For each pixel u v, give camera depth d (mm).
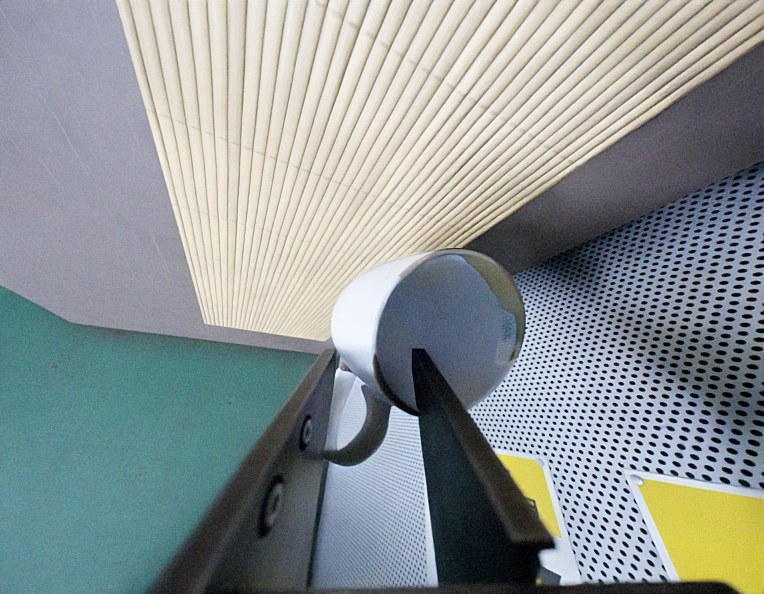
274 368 480
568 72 82
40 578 270
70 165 126
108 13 76
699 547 102
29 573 269
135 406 372
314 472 63
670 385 124
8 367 341
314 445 63
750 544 93
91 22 78
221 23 75
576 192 128
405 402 87
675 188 124
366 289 83
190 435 380
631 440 129
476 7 70
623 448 131
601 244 176
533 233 158
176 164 120
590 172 118
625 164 114
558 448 155
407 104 93
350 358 84
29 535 280
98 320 365
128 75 90
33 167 128
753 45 75
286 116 98
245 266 204
